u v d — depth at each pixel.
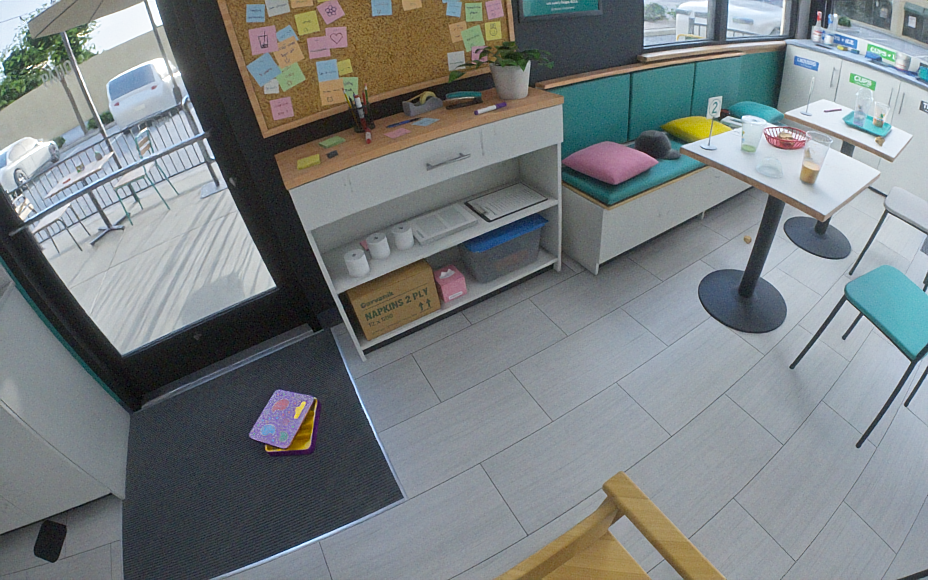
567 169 1.945
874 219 2.028
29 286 1.168
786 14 2.506
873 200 2.193
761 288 1.731
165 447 1.520
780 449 1.161
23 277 1.139
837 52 2.121
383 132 1.414
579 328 1.767
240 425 1.588
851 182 1.085
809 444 1.139
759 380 1.391
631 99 2.034
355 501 1.292
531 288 2.013
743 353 1.504
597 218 1.821
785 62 2.511
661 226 2.053
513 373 1.635
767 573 0.870
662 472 1.211
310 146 1.436
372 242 1.604
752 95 2.645
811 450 1.120
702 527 1.040
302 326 2.021
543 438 1.392
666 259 2.034
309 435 1.493
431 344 1.820
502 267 1.974
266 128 1.371
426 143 1.361
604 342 1.684
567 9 1.650
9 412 0.884
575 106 1.892
